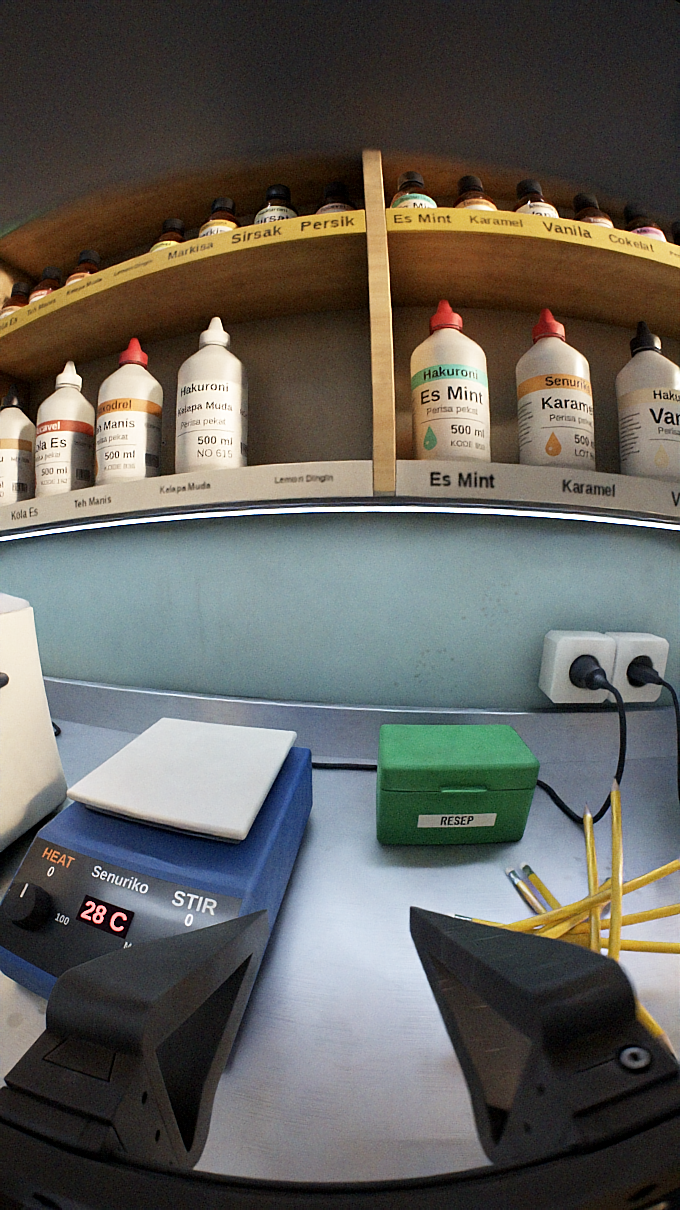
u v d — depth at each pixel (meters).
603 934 0.191
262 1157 0.086
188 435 0.325
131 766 0.267
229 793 0.242
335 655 0.468
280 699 0.492
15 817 0.266
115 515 0.360
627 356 0.327
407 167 0.278
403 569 0.435
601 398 0.346
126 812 0.218
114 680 0.532
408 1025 0.156
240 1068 0.130
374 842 0.321
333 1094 0.118
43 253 0.347
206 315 0.372
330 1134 0.098
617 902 0.166
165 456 0.444
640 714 0.399
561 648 0.383
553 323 0.273
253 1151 0.088
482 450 0.300
